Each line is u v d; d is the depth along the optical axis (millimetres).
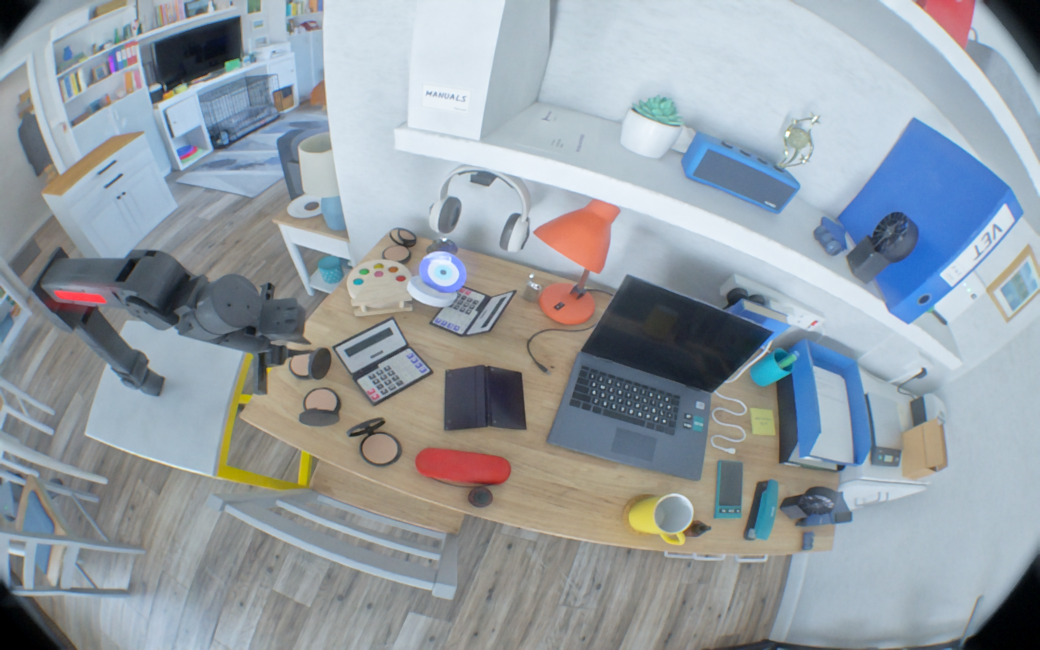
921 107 239
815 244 411
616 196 407
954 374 638
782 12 257
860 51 237
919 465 518
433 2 249
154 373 509
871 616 374
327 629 707
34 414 694
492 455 574
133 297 220
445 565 446
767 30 299
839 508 500
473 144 398
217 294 263
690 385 727
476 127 385
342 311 739
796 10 241
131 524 688
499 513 533
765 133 458
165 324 253
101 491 706
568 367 741
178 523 796
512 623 851
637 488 590
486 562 1007
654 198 392
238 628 582
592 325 822
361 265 773
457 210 641
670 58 412
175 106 1676
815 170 468
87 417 882
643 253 786
